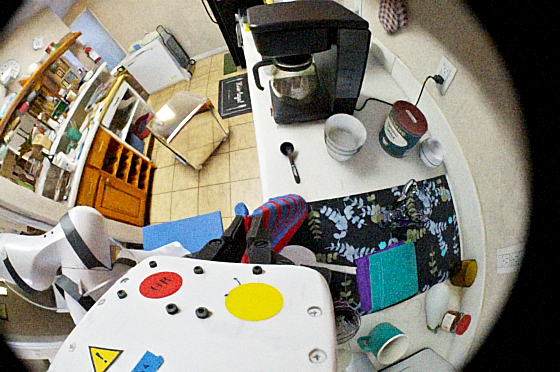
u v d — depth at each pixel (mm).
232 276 70
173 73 2265
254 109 583
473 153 189
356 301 304
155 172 1855
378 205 369
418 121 283
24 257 113
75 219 215
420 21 180
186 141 1344
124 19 1478
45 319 607
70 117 1032
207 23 1950
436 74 246
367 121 457
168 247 480
